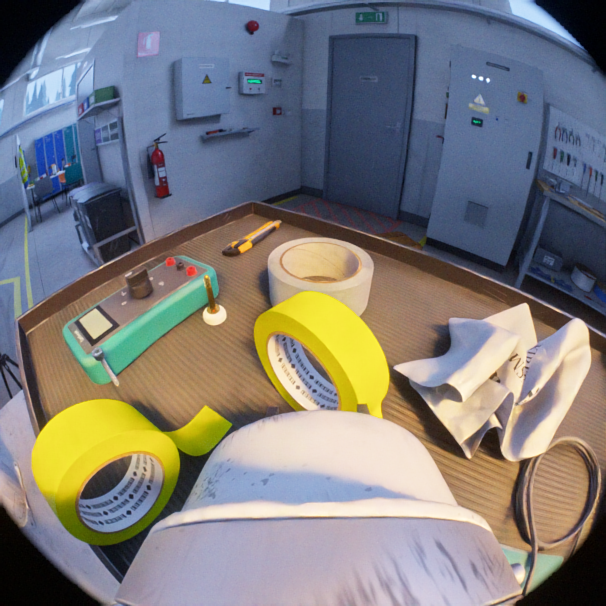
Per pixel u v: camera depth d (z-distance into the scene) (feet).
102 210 6.052
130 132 5.482
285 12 6.972
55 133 13.615
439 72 6.377
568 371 0.520
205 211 8.620
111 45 4.133
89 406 0.337
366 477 0.166
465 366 0.538
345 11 6.543
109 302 0.805
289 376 0.671
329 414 0.257
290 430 0.229
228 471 0.190
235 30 5.977
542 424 0.477
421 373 0.662
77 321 0.716
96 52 4.775
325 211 10.375
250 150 9.006
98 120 6.285
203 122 7.078
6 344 4.165
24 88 8.205
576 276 5.671
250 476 0.175
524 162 5.258
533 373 0.571
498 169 5.830
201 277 0.941
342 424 0.236
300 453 0.195
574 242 6.156
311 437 0.215
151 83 5.177
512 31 3.770
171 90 5.747
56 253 7.962
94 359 0.622
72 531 0.202
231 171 8.773
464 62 4.761
